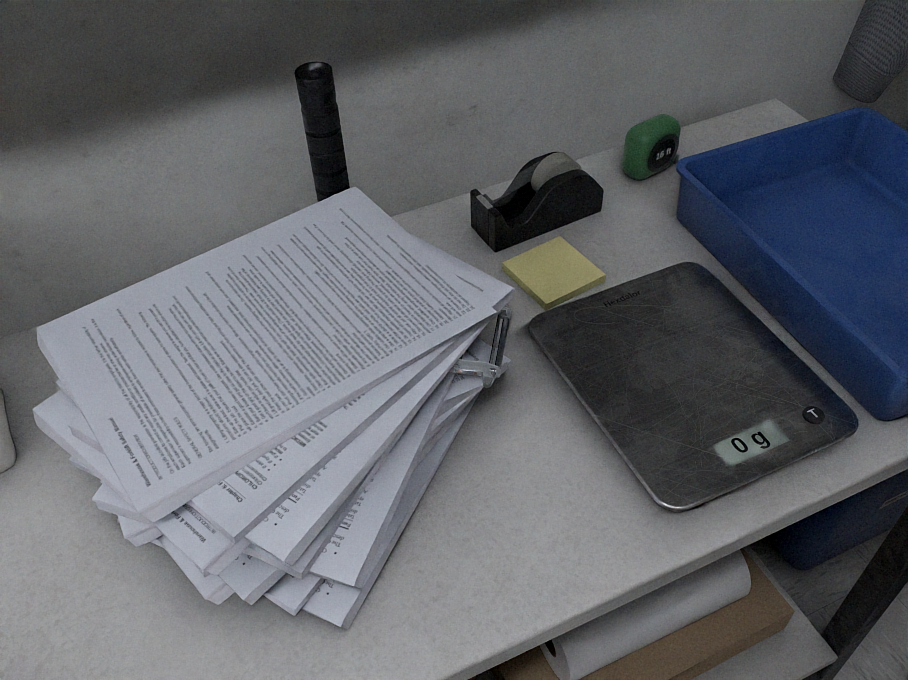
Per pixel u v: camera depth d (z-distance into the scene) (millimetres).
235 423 586
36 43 701
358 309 660
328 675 589
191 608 628
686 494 655
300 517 555
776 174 946
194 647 607
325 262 701
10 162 757
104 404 602
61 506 695
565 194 890
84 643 612
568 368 750
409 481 686
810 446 682
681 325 781
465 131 952
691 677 1238
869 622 1190
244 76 797
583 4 906
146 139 797
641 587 632
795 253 873
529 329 788
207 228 892
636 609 1145
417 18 834
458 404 699
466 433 731
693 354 756
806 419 699
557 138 1018
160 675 594
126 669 598
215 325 653
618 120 1041
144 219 853
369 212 746
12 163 758
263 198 897
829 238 888
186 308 668
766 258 789
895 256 864
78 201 810
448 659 594
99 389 612
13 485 711
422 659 595
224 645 607
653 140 930
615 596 623
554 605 619
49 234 820
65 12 695
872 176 951
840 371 743
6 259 818
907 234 888
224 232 904
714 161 893
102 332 652
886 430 717
